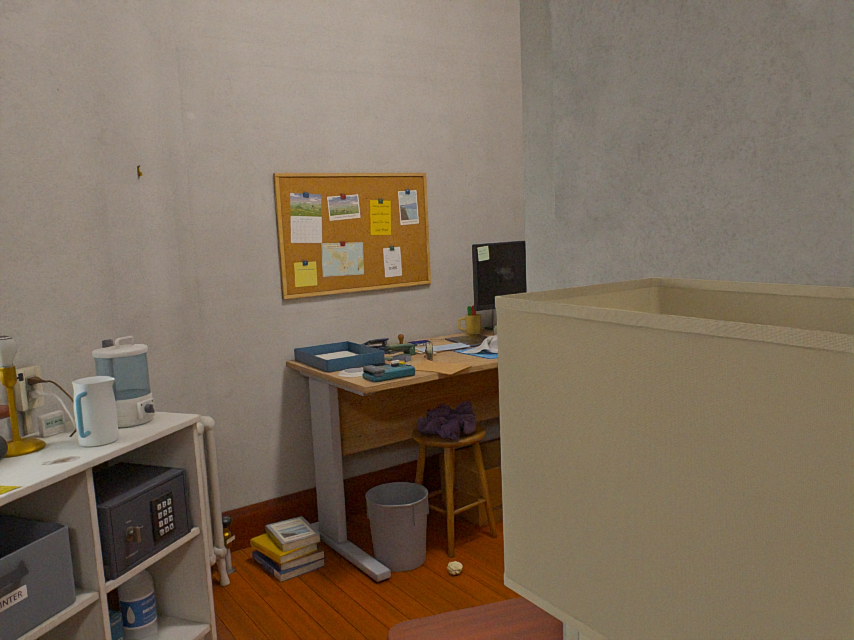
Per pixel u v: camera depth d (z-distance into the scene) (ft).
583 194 2.496
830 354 1.083
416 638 4.801
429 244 11.076
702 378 1.279
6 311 6.624
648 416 1.392
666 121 2.190
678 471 1.347
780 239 1.943
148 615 7.035
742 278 2.047
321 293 10.036
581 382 1.536
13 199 6.680
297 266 9.803
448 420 9.409
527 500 1.738
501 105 11.628
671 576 1.390
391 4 10.315
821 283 1.868
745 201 2.012
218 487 8.613
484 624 4.928
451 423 9.028
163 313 8.542
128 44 7.986
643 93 2.246
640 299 2.044
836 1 1.758
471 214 11.485
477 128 11.396
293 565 8.897
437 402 10.704
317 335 10.130
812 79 1.826
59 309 7.166
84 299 7.454
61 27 7.157
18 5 6.709
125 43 7.944
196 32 8.815
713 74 2.046
